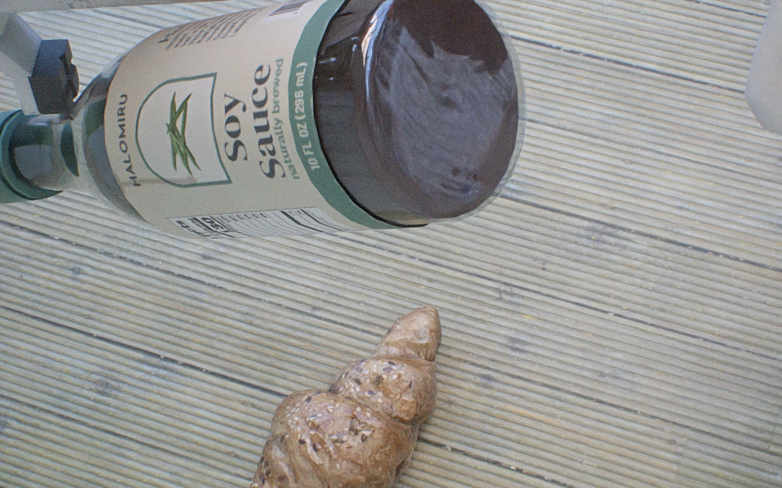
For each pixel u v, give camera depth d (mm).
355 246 825
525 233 811
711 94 821
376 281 816
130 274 842
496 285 804
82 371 827
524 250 808
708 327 777
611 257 799
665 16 841
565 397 777
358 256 823
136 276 841
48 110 504
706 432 759
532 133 830
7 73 494
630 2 848
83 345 832
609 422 769
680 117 819
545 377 783
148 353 824
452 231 819
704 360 772
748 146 807
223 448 798
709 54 829
